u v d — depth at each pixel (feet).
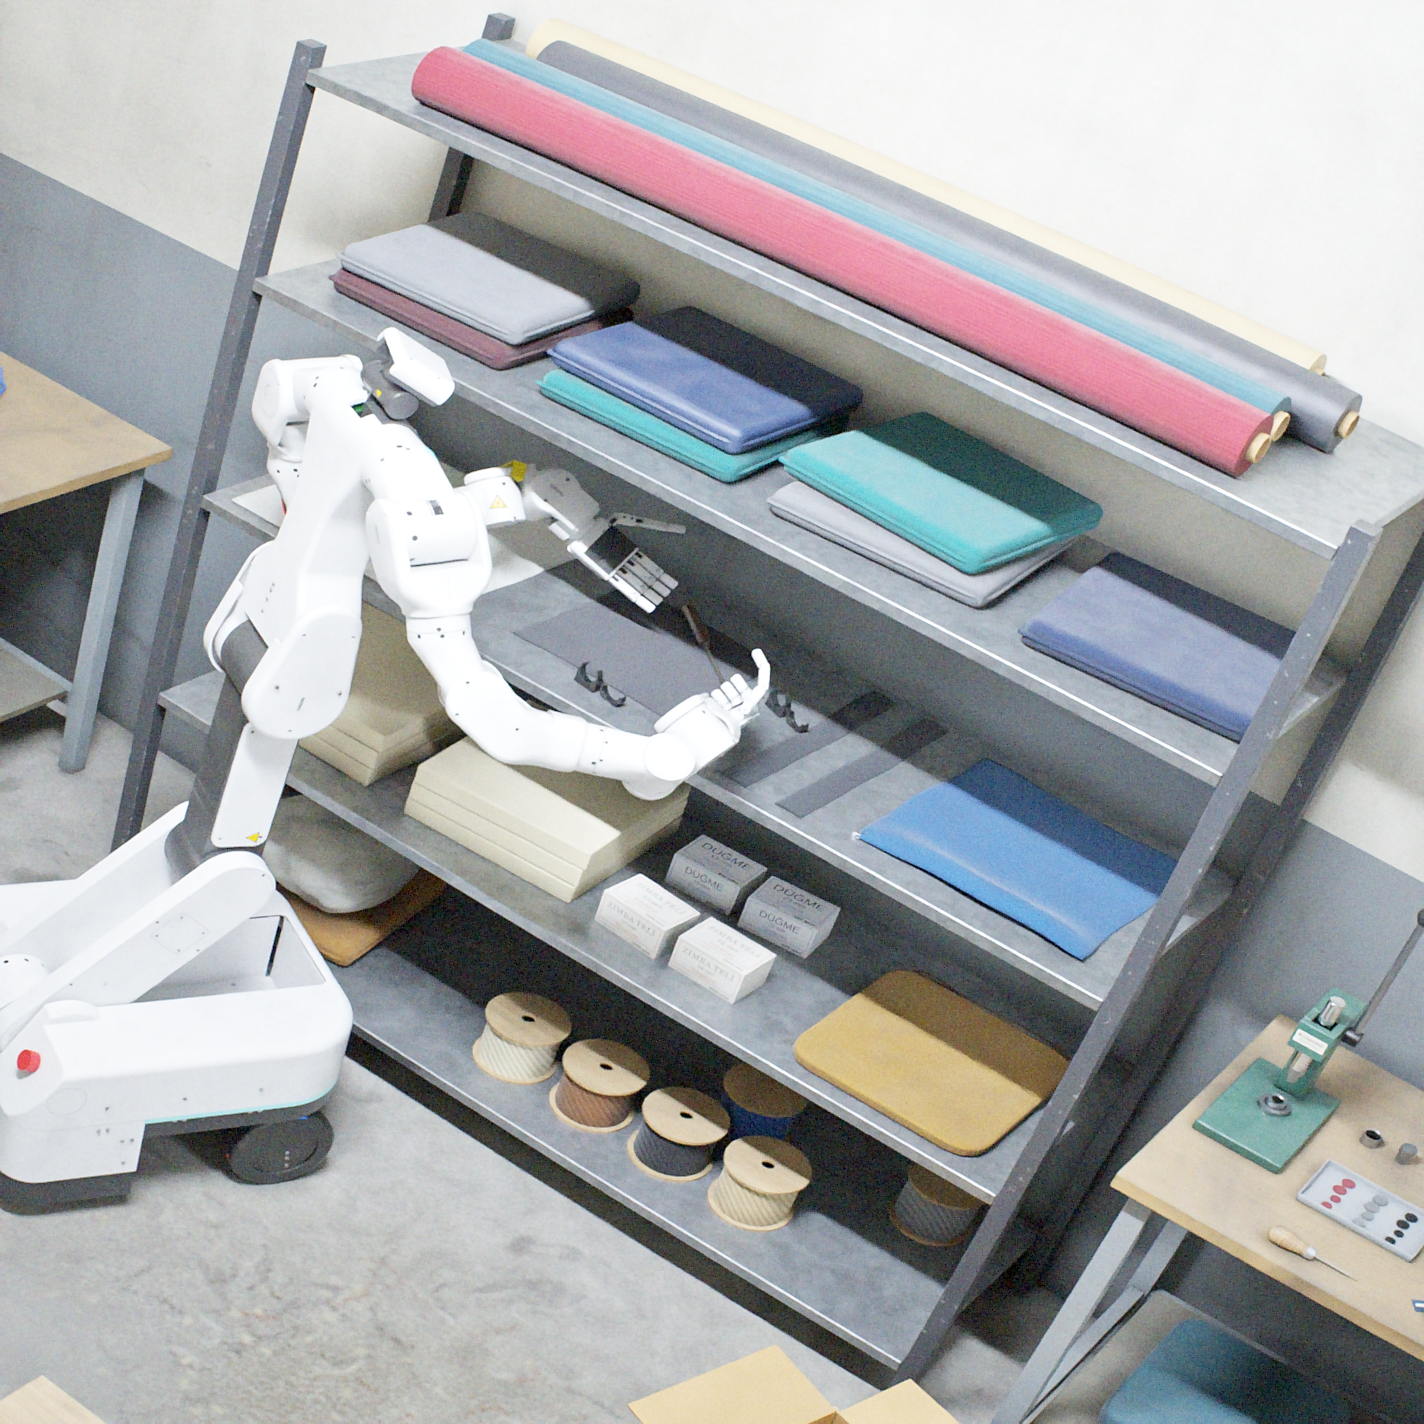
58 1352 12.696
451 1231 14.287
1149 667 11.641
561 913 13.992
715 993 13.706
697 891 14.403
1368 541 10.504
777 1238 14.225
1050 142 12.489
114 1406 12.482
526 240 13.842
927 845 12.734
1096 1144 14.277
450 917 16.067
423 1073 14.768
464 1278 13.983
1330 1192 12.172
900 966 14.353
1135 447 10.952
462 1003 15.356
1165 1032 13.764
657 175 11.849
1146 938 11.785
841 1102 13.168
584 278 13.564
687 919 13.858
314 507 12.227
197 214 15.706
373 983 15.302
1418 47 11.294
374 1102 15.078
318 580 12.365
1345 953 13.199
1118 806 13.646
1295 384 11.390
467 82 12.262
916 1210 14.443
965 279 11.322
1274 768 13.056
